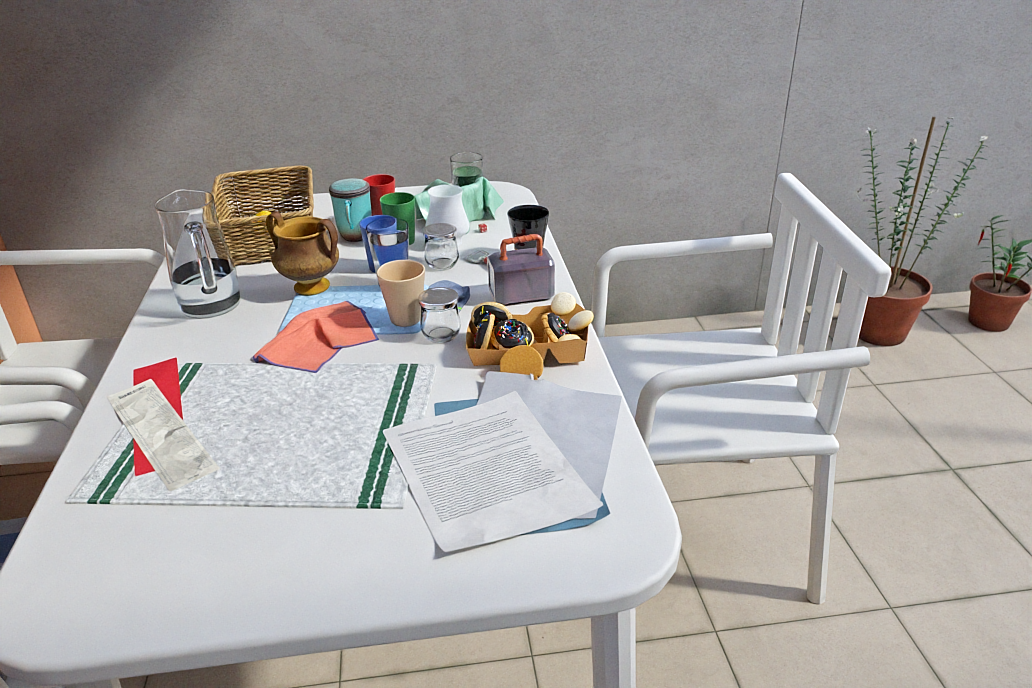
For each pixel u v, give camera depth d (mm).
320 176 2412
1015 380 2474
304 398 1252
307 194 1880
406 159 2419
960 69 2502
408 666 1673
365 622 891
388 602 914
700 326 2802
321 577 948
